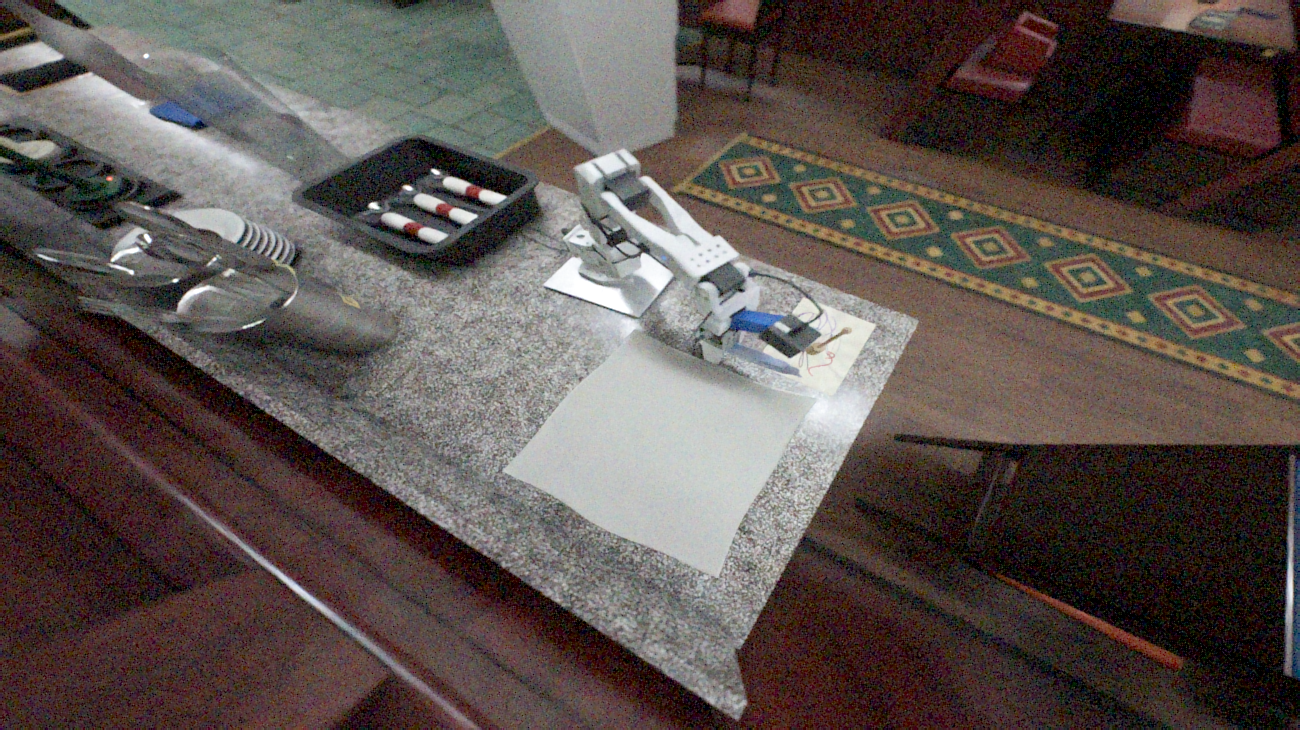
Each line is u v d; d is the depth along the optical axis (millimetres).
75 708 109
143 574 177
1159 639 413
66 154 590
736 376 433
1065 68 2108
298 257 516
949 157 2061
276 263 414
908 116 1977
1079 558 533
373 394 415
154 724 113
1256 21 1355
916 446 1240
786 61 2605
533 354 444
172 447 230
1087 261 1671
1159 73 1960
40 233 463
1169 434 1272
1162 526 474
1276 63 1758
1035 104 2323
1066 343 1453
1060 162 2053
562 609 266
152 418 248
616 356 443
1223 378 1381
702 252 251
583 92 1593
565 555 301
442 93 2321
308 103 714
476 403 412
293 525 215
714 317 289
